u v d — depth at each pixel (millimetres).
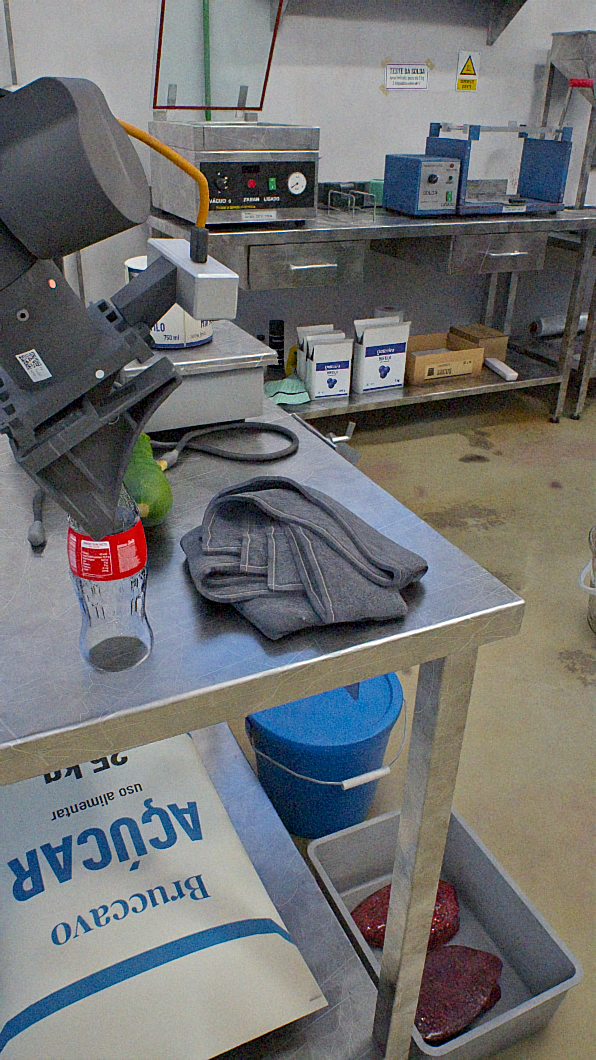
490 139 3481
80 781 1153
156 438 923
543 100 3395
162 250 461
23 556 683
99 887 997
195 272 420
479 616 623
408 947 858
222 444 912
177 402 901
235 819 1284
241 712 559
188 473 840
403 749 1708
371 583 618
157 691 533
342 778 1396
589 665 1976
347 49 3048
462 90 3319
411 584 658
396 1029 936
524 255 2924
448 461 3075
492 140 3487
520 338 3868
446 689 682
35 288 402
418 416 3503
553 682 1915
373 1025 979
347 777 1399
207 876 1027
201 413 920
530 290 3948
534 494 2833
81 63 2692
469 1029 1185
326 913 1137
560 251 3919
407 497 2789
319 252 2619
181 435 933
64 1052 872
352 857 1366
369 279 3538
